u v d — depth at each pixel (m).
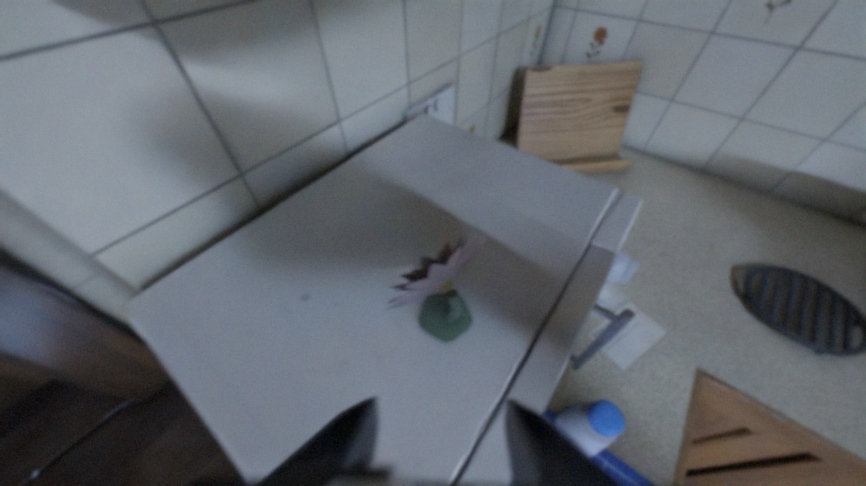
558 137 0.844
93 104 0.246
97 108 0.248
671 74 0.774
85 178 0.261
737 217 0.742
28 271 0.267
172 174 0.311
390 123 0.533
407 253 0.333
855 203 0.714
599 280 0.313
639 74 0.786
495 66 0.735
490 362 0.258
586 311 0.290
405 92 0.527
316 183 0.409
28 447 0.363
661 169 0.864
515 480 0.111
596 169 0.847
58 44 0.220
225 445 0.222
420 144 0.468
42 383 0.402
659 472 0.426
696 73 0.745
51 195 0.250
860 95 0.618
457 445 0.221
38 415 0.384
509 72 0.809
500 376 0.251
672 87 0.788
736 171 0.812
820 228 0.719
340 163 0.484
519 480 0.105
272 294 0.301
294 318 0.284
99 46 0.234
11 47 0.204
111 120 0.258
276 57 0.338
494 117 0.864
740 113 0.741
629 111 0.832
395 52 0.469
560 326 0.281
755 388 0.496
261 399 0.241
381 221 0.364
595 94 0.798
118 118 0.261
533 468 0.089
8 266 0.245
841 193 0.718
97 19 0.227
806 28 0.610
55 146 0.240
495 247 0.338
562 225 0.359
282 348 0.266
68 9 0.215
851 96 0.626
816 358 0.526
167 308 0.291
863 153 0.662
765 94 0.697
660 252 0.674
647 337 0.549
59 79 0.226
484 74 0.712
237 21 0.295
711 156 0.827
